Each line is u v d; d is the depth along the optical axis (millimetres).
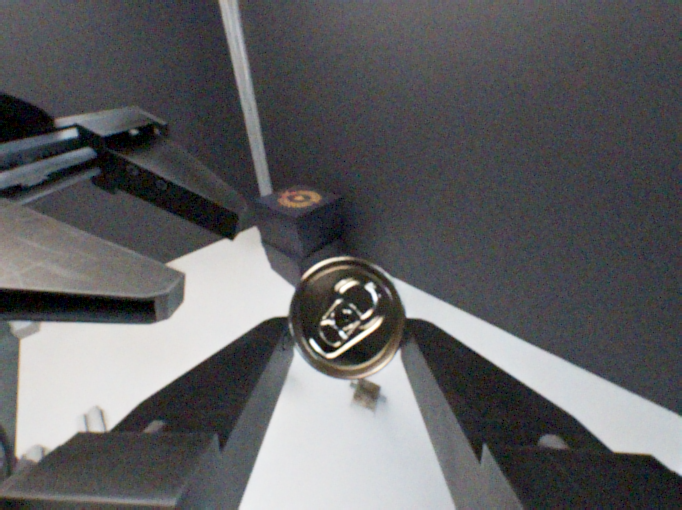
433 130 497
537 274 489
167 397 69
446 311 656
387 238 721
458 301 651
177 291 92
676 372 412
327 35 558
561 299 480
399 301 113
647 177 337
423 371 85
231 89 804
